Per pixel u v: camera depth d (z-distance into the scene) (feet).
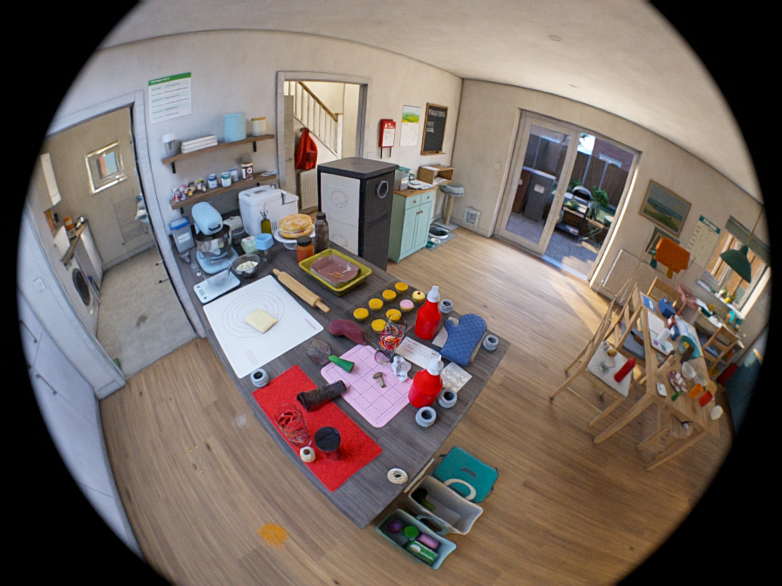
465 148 11.949
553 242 14.109
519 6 2.170
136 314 6.435
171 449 3.597
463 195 13.221
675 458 3.342
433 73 8.613
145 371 4.922
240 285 3.970
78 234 5.111
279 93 5.045
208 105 3.940
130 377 4.582
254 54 3.983
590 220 14.321
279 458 4.234
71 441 1.559
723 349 4.209
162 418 4.099
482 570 2.530
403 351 3.265
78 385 2.719
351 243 7.086
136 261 8.910
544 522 3.190
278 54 4.402
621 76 3.035
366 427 2.400
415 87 8.366
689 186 5.379
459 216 13.926
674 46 1.018
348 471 1.986
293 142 10.591
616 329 6.145
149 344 5.664
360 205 6.315
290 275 4.323
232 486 3.461
